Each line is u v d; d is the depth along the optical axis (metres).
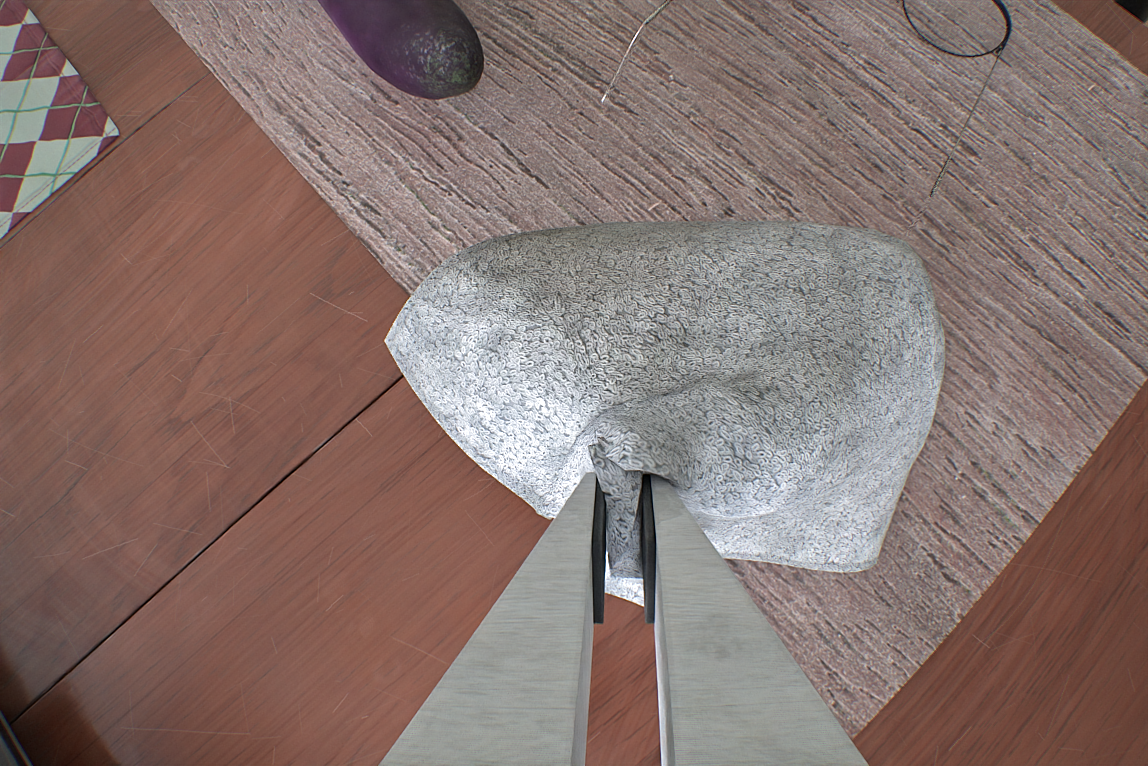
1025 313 0.286
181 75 0.343
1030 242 0.295
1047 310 0.286
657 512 0.148
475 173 0.315
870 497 0.223
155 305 0.307
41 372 0.302
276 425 0.289
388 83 0.331
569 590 0.120
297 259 0.309
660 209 0.306
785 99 0.319
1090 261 0.291
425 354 0.208
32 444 0.292
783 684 0.093
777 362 0.172
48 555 0.278
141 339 0.303
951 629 0.254
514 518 0.275
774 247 0.188
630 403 0.173
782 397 0.166
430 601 0.268
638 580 0.170
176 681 0.263
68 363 0.302
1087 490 0.265
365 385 0.292
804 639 0.256
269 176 0.322
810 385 0.168
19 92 0.347
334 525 0.277
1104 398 0.274
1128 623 0.249
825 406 0.168
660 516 0.146
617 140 0.316
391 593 0.269
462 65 0.275
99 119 0.338
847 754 0.079
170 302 0.307
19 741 0.257
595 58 0.329
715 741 0.083
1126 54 0.322
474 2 0.343
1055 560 0.258
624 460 0.157
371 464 0.283
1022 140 0.309
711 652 0.101
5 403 0.298
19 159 0.335
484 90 0.327
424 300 0.207
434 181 0.315
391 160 0.319
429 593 0.269
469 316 0.197
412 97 0.328
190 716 0.259
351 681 0.261
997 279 0.291
